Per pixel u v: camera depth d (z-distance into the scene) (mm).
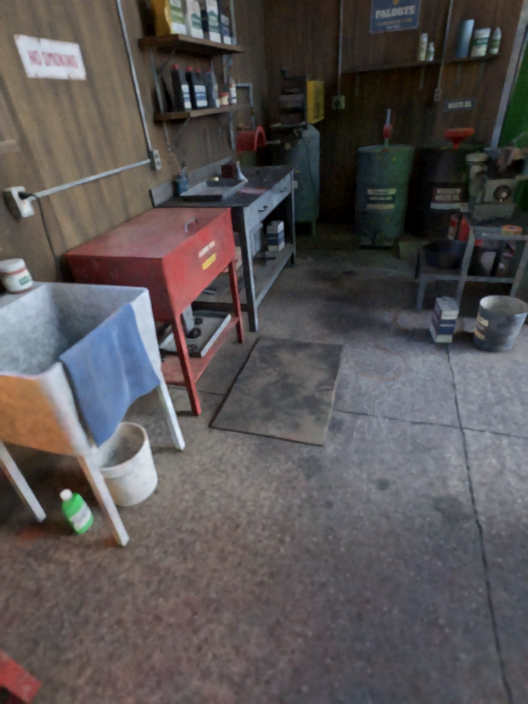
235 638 1215
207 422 2039
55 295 1571
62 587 1385
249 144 3539
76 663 1191
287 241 4429
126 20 2022
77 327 1632
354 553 1408
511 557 1356
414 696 1068
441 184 3794
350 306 3000
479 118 3888
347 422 1962
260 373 2349
